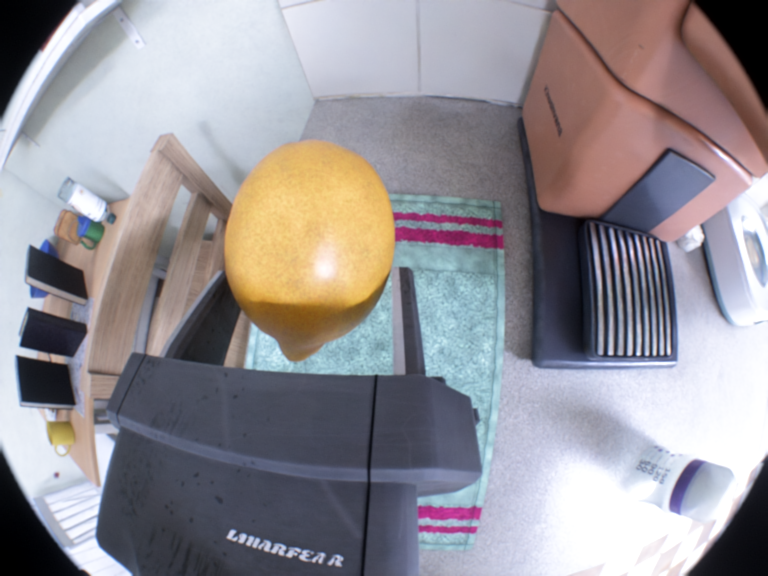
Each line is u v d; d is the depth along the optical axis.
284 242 0.086
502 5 0.170
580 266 0.218
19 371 0.235
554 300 0.213
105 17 0.094
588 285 0.195
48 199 0.525
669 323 0.171
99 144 0.356
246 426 0.051
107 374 0.244
